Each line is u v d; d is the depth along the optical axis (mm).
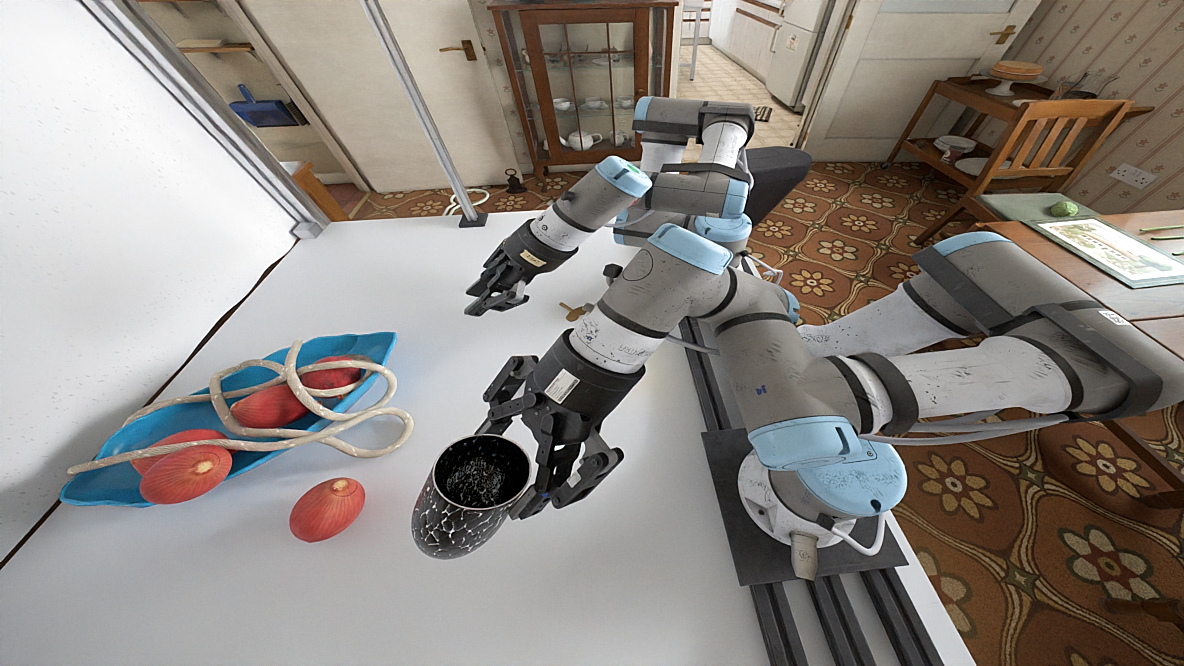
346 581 453
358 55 1855
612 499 518
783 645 395
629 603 437
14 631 422
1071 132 1538
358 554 473
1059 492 1128
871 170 2686
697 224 658
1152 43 1699
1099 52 1877
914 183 2541
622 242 705
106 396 582
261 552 475
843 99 2424
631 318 288
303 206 940
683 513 504
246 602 439
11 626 425
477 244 952
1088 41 1913
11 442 490
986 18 2047
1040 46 2115
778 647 390
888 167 2719
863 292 1766
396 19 1762
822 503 350
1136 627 907
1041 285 305
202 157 765
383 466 552
